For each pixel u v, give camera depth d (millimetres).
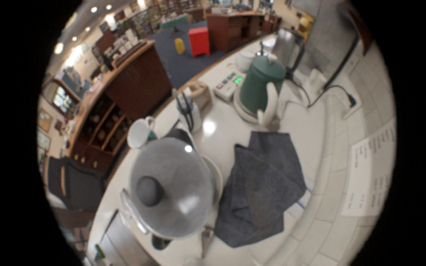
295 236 152
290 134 309
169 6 3187
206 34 1593
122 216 204
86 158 590
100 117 765
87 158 608
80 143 470
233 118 340
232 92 347
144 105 1243
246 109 312
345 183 99
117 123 1001
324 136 295
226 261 164
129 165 286
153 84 1184
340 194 100
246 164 252
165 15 3686
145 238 184
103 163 908
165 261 153
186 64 1959
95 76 2372
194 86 320
